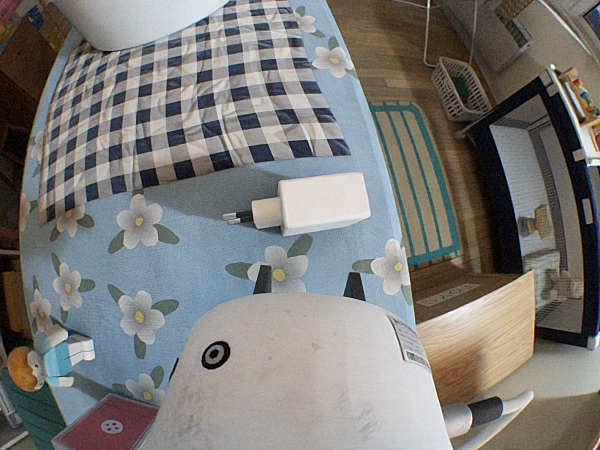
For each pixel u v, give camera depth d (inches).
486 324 26.73
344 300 2.48
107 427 3.83
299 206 5.22
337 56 8.13
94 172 6.49
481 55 53.11
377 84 49.16
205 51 7.53
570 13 17.13
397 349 2.02
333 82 7.92
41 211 5.98
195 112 7.17
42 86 27.10
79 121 6.60
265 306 2.32
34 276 5.65
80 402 5.23
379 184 7.58
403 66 51.17
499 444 14.79
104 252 6.28
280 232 7.04
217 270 6.69
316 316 2.17
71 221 6.21
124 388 5.72
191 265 6.62
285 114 7.49
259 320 2.14
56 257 5.95
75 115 6.60
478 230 47.60
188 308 6.45
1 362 15.00
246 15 7.98
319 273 7.02
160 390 5.93
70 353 4.65
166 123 7.01
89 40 6.01
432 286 44.55
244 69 7.58
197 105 7.21
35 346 3.49
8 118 23.88
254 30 7.88
